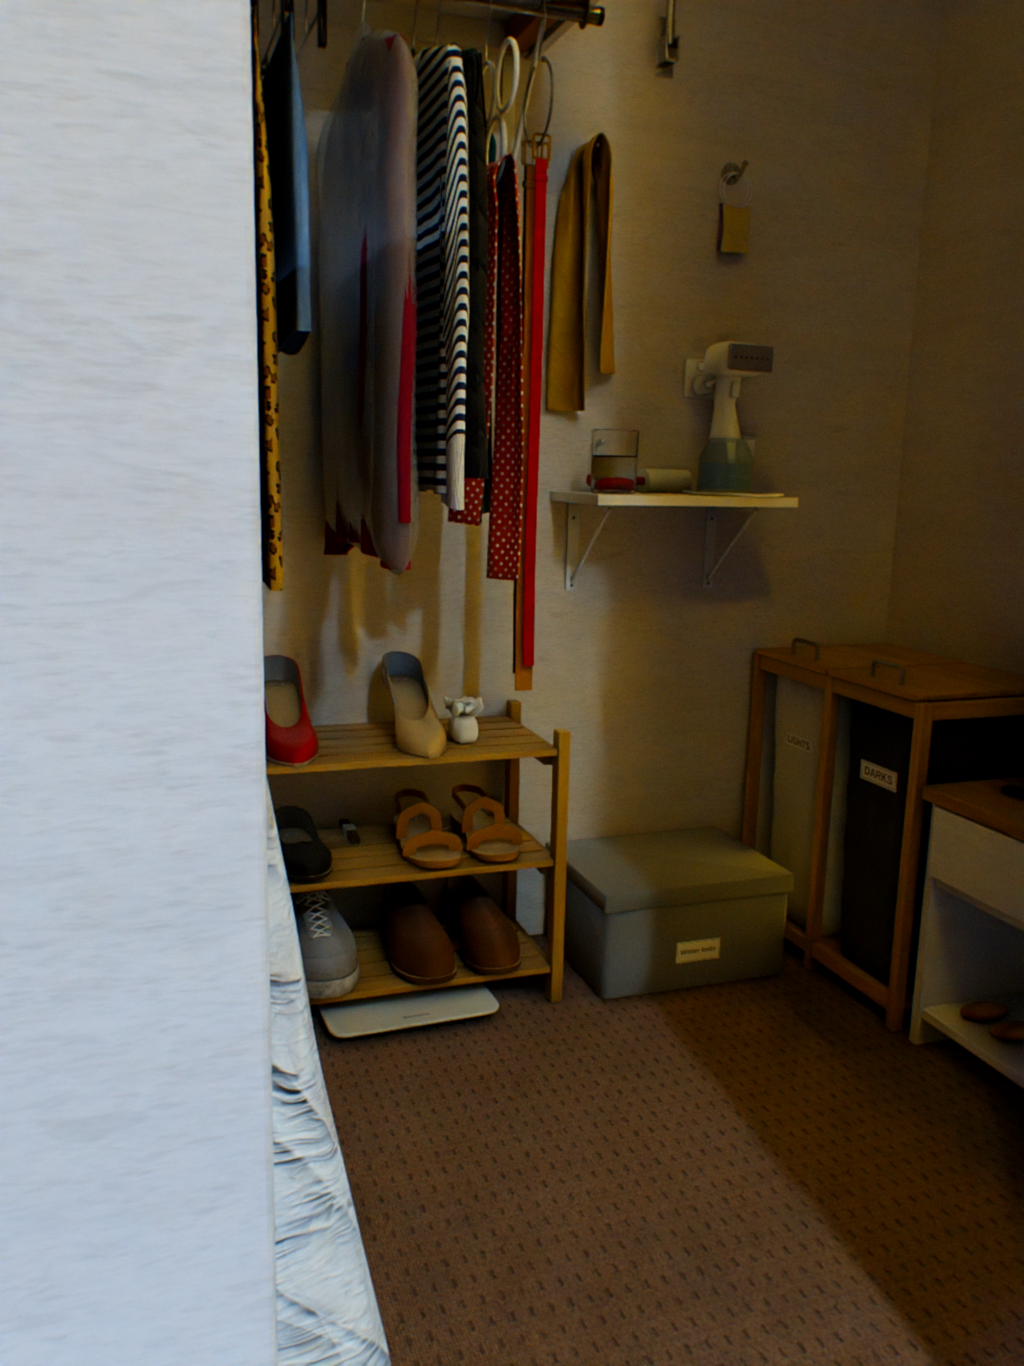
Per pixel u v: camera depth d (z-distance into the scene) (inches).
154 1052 18.82
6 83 15.50
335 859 76.16
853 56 85.01
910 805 72.91
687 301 84.31
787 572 91.69
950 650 88.70
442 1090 67.41
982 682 76.61
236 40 16.34
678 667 90.00
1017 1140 63.67
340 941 74.05
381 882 72.85
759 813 95.28
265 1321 20.48
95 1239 19.10
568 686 87.08
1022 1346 48.55
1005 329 81.84
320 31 56.89
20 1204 18.55
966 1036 69.95
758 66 82.66
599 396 83.42
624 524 86.06
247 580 17.86
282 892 27.05
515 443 65.85
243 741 18.33
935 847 70.58
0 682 16.93
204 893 18.59
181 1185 19.44
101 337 16.49
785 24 82.73
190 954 18.71
